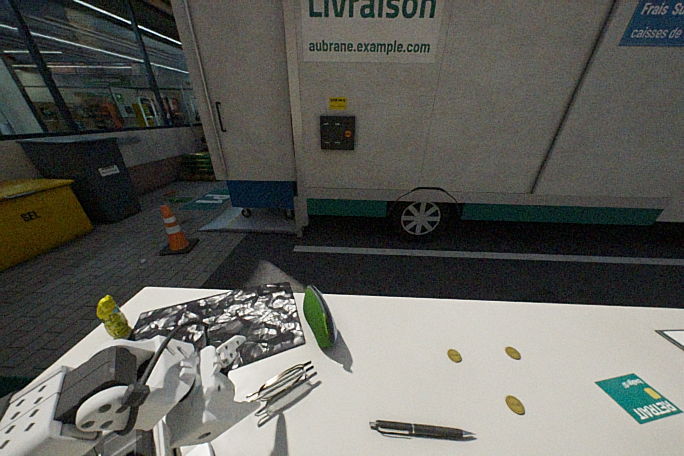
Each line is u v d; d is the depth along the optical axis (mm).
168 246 2126
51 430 118
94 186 2338
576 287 1740
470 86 1601
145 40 8690
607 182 1840
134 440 174
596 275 1878
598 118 1625
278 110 1824
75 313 1435
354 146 1826
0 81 3391
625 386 344
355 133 1779
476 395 330
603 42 1424
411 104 1668
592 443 283
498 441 283
